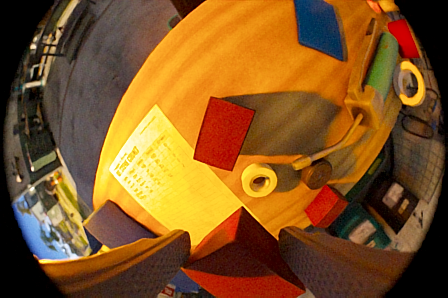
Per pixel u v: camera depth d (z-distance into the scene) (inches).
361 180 44.98
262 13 5.03
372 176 39.29
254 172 7.24
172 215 9.76
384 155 37.71
